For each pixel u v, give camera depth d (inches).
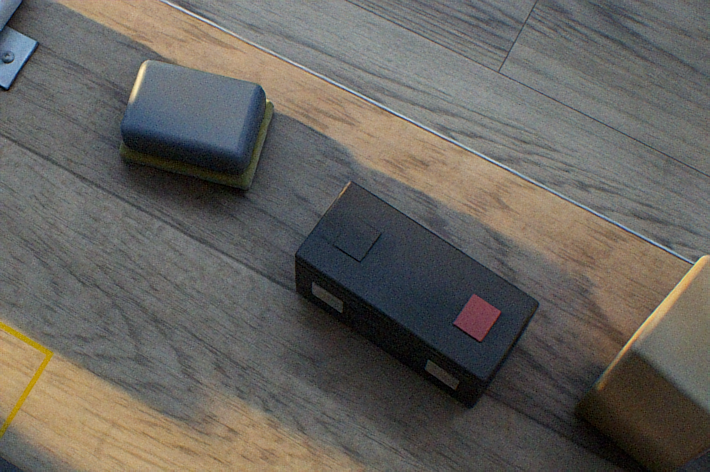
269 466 22.55
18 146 25.16
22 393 23.51
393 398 22.68
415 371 22.67
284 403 22.89
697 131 57.16
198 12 62.16
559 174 57.31
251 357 23.24
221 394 23.08
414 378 22.75
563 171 57.33
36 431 23.26
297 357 23.13
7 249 24.48
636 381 18.88
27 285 24.20
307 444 22.60
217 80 23.77
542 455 22.02
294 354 23.16
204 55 25.32
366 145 24.30
